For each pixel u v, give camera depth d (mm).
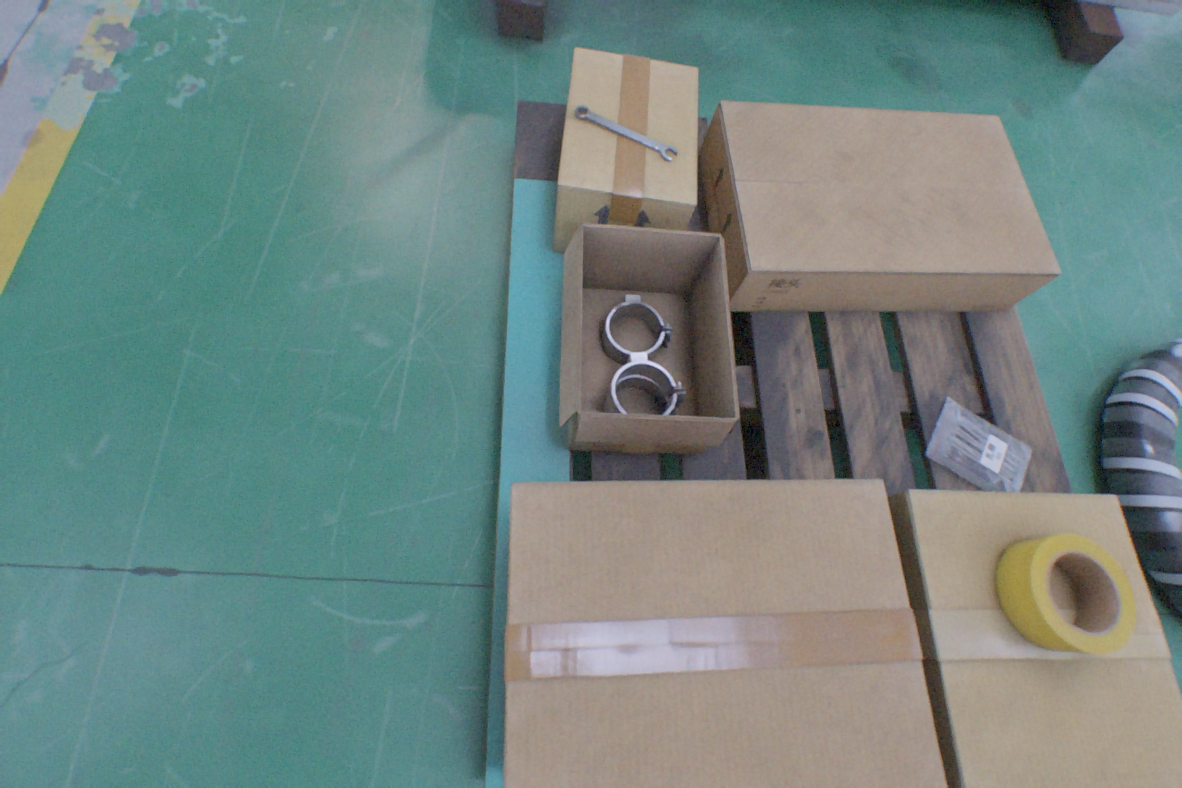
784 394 1021
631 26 1507
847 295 1040
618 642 562
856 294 1039
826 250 974
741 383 1040
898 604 611
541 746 523
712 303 921
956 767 567
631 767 526
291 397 1046
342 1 1408
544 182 1119
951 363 1090
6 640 862
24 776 808
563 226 992
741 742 545
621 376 911
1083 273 1400
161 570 921
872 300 1066
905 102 1537
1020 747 576
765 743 547
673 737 539
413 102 1324
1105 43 1635
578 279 842
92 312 1055
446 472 1034
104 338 1041
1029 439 1052
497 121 1336
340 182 1223
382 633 929
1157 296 1404
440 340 1123
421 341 1117
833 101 1503
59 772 815
